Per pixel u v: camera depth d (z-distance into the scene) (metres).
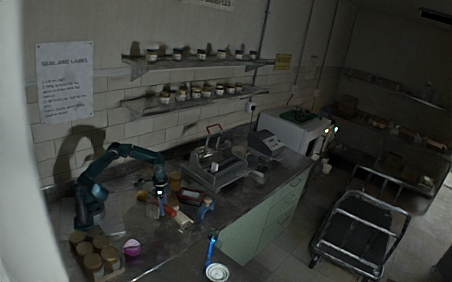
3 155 0.241
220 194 1.554
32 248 0.304
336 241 2.086
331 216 1.890
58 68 1.034
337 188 3.432
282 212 2.099
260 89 1.950
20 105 0.240
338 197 2.715
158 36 1.380
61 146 1.187
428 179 3.219
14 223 0.274
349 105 3.793
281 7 2.125
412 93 3.246
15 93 0.231
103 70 1.212
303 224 2.679
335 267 2.167
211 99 1.603
